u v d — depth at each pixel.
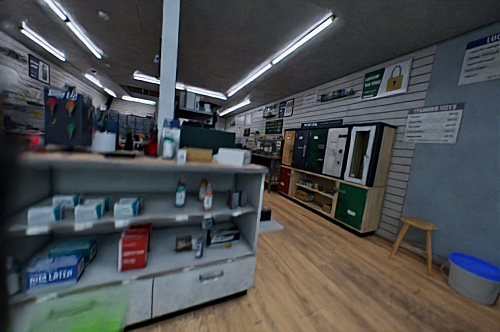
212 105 8.346
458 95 1.781
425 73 2.034
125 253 0.861
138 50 2.902
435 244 1.878
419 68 2.078
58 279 0.743
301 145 3.324
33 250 0.909
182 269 0.938
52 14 2.203
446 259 1.799
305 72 3.022
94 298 0.779
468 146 1.704
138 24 2.210
